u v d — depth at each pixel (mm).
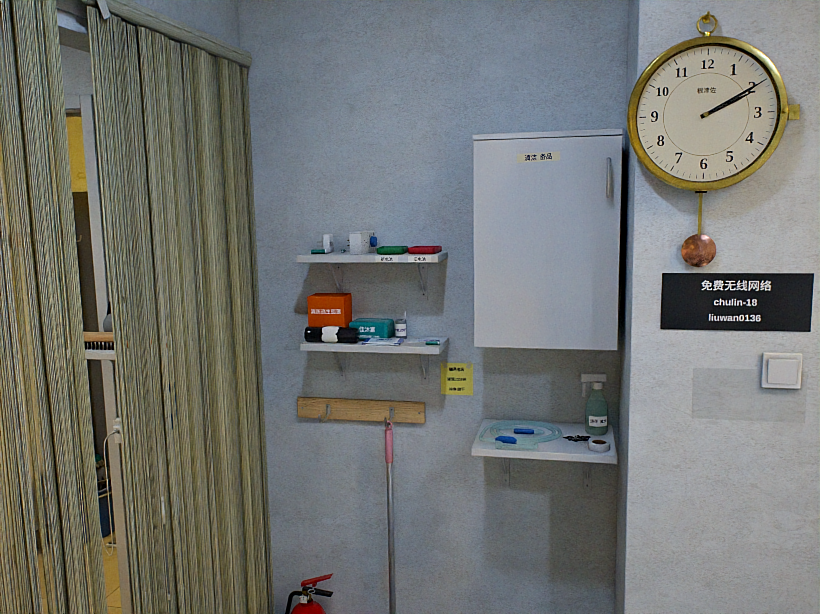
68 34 1620
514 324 2079
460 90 2233
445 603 2491
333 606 2587
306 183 2383
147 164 1787
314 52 2314
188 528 1988
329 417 2468
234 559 2273
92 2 1571
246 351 2338
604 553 2344
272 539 2602
